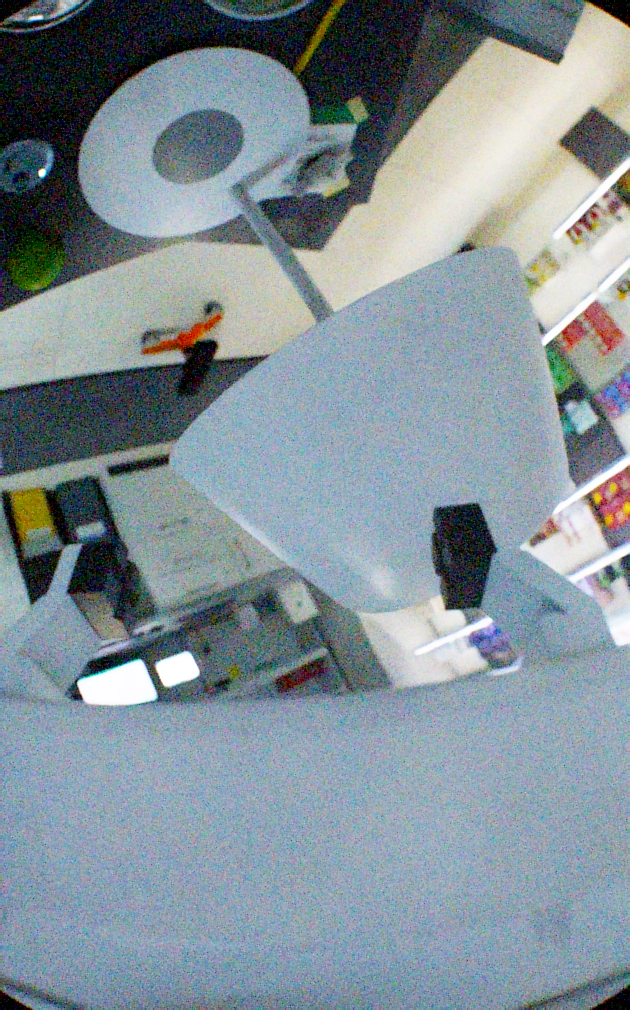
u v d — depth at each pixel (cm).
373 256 212.9
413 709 6.7
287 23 24.0
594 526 205.0
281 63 27.8
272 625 333.7
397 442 17.0
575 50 113.8
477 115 145.7
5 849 5.2
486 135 158.1
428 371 16.3
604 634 7.9
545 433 19.1
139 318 182.8
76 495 261.2
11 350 158.8
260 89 28.4
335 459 17.5
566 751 5.8
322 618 320.6
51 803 5.9
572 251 194.3
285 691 320.3
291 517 19.7
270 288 204.4
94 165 28.5
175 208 36.6
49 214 31.9
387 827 5.5
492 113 146.0
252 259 182.8
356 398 16.4
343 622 305.3
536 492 19.0
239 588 268.5
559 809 5.2
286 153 35.9
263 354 249.2
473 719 6.4
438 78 123.6
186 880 5.1
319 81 30.8
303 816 5.7
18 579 214.5
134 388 221.2
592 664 6.8
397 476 17.6
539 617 9.2
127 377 211.4
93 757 6.5
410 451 17.2
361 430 16.9
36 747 6.5
